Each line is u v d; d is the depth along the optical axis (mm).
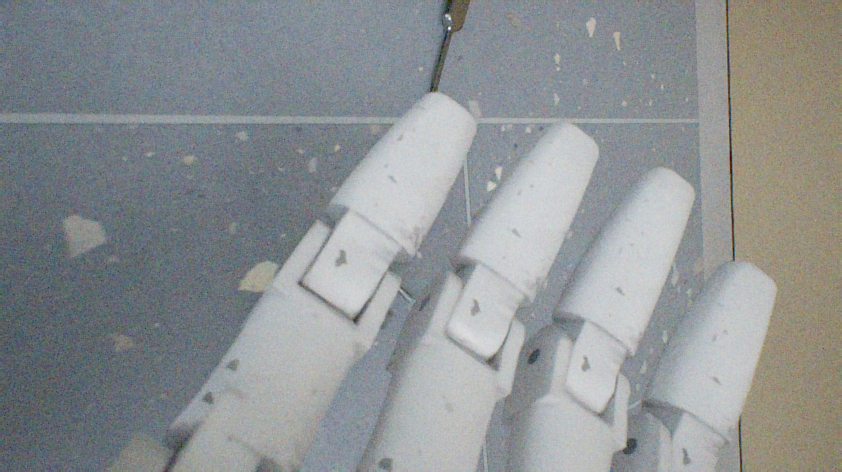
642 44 351
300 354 67
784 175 413
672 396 95
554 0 295
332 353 70
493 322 87
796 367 421
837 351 402
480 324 86
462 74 254
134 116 168
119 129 166
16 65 150
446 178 86
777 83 410
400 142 84
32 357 153
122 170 167
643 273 98
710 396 95
